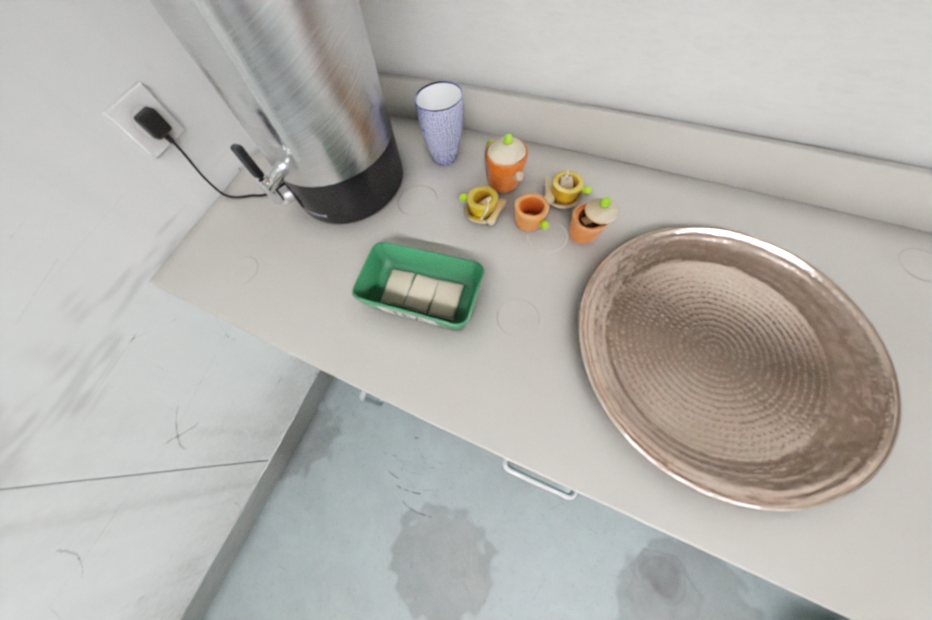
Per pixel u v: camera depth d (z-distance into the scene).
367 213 0.534
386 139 0.467
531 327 0.435
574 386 0.397
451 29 0.469
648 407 0.375
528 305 0.448
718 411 0.363
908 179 0.374
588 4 0.377
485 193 0.498
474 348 0.433
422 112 0.469
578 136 0.521
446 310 0.451
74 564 0.618
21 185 0.389
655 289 0.431
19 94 0.361
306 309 0.492
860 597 0.285
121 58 0.430
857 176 0.396
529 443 0.379
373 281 0.478
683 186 0.493
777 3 0.311
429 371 0.429
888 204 0.407
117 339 0.556
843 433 0.332
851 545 0.301
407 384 0.426
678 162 0.486
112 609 0.738
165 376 0.668
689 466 0.339
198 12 0.261
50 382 0.487
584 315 0.411
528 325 0.436
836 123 0.371
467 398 0.409
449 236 0.511
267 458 1.139
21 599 0.549
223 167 0.623
